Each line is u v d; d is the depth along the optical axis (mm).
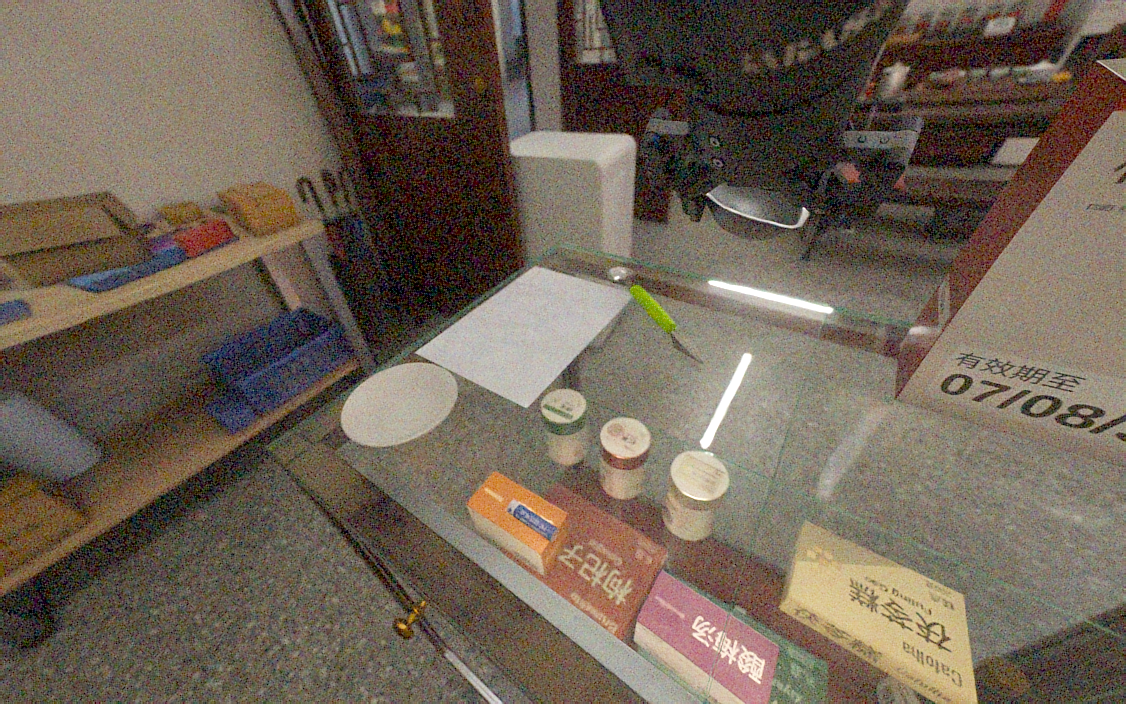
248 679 1060
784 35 130
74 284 1084
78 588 1280
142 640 1154
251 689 1044
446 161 1647
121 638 1164
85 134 1295
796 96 153
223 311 1706
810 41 132
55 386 1410
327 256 1986
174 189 1476
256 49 1542
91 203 1166
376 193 2003
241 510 1431
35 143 1235
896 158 199
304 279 1931
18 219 1018
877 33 139
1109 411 302
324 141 1815
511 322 516
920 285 2208
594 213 1552
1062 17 3136
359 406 394
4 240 1019
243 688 1047
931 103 2274
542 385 424
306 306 1979
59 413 1438
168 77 1390
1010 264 284
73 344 1408
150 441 1449
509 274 1809
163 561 1316
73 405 1456
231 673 1073
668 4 140
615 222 1686
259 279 1776
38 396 1390
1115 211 251
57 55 1223
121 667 1112
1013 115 2022
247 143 1599
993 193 1969
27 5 1169
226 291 1692
